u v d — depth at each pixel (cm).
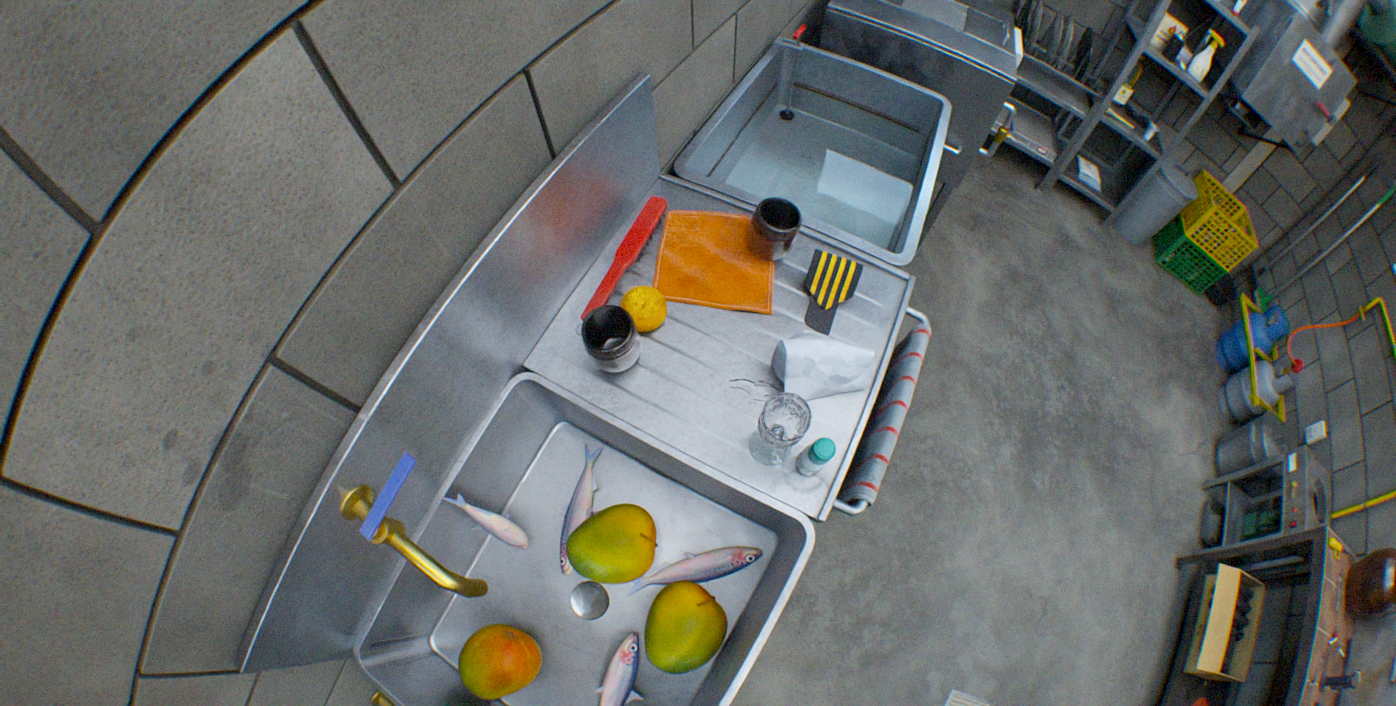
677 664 63.7
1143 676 98.8
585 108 59.6
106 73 10.5
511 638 67.2
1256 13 56.0
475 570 79.5
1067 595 119.1
